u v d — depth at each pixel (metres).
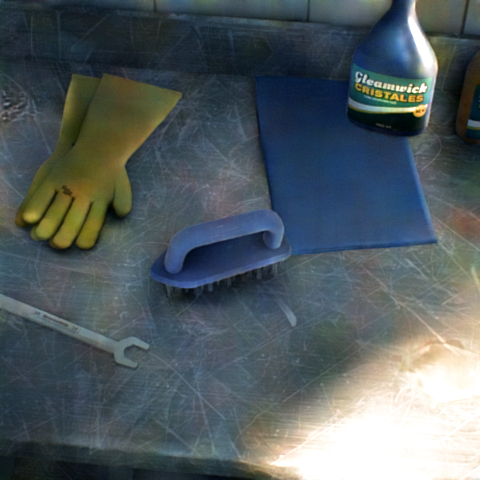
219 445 1.255
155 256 1.432
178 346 1.341
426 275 1.416
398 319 1.371
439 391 1.303
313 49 1.611
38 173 1.521
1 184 1.510
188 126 1.587
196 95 1.629
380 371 1.321
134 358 1.330
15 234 1.453
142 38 1.626
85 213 1.464
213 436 1.262
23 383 1.305
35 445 1.261
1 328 1.356
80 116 1.589
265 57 1.628
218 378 1.313
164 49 1.636
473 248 1.446
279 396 1.297
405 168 1.532
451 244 1.450
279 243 1.391
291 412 1.284
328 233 1.455
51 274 1.411
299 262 1.428
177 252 1.347
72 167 1.512
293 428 1.270
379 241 1.447
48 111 1.604
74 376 1.312
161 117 1.578
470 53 1.590
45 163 1.534
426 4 1.562
